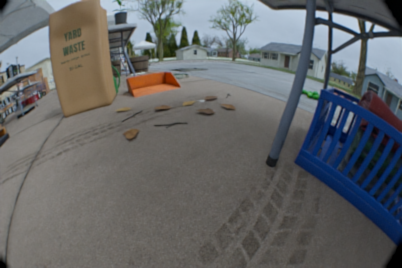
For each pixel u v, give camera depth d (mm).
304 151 306
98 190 268
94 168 330
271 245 167
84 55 597
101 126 563
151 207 248
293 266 120
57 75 551
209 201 263
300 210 214
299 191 257
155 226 212
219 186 296
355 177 171
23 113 1089
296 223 192
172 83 1268
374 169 121
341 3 179
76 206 215
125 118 628
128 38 1606
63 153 377
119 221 211
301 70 223
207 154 395
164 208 248
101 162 355
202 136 479
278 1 478
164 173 332
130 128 537
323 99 226
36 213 151
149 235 195
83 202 230
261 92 1082
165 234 200
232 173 329
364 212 129
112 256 146
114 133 504
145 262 150
